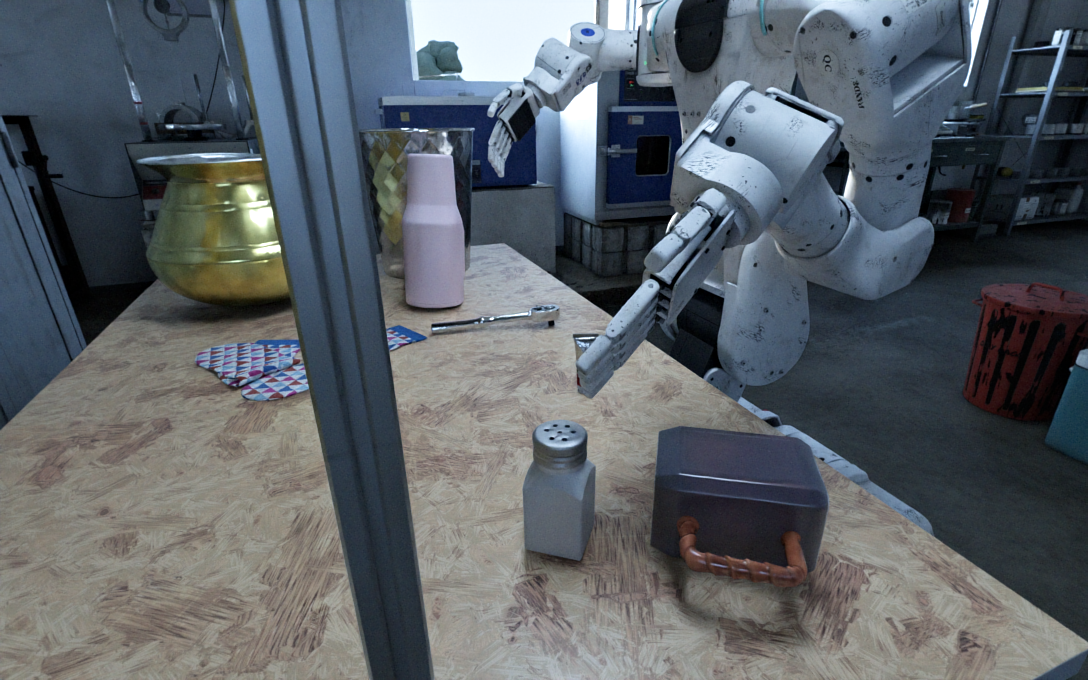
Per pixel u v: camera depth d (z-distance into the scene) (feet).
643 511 1.504
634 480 1.632
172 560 1.352
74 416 2.017
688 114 2.674
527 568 1.318
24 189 3.300
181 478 1.662
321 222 0.413
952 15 1.841
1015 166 17.708
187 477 1.666
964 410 6.748
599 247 11.062
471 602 1.227
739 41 2.241
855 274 2.124
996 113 16.607
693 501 1.238
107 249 10.345
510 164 10.117
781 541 1.226
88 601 1.239
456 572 1.308
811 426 6.436
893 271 2.188
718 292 2.841
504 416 1.988
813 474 1.247
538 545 1.350
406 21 10.630
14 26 8.845
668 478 1.257
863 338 8.940
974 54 15.528
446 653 1.111
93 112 9.558
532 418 1.973
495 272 3.835
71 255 9.911
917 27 1.790
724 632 1.150
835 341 8.833
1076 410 5.683
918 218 2.242
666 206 11.329
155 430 1.921
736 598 1.230
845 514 1.485
